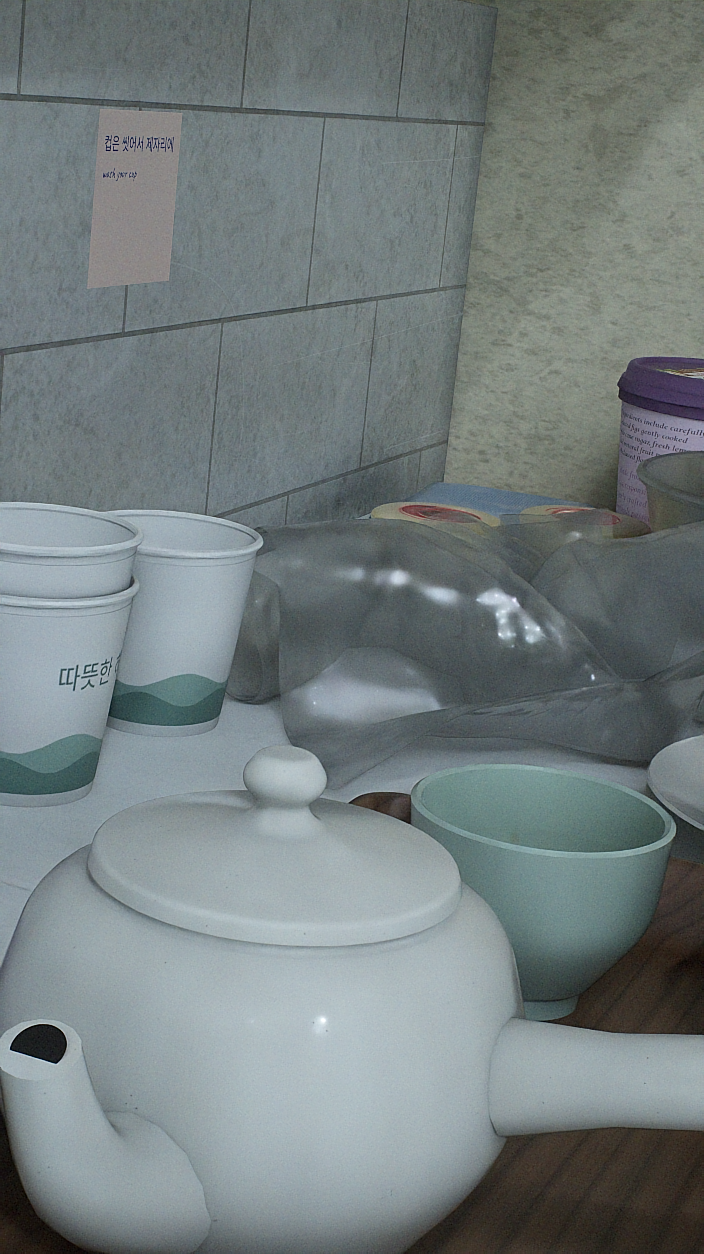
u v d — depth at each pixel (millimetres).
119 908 426
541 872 558
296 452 1153
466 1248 471
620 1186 505
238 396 1072
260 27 1015
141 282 952
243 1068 403
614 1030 589
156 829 446
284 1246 414
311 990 408
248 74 1013
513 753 843
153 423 992
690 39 1274
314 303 1137
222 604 806
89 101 883
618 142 1303
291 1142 403
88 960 418
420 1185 418
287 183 1077
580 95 1307
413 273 1263
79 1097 365
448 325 1336
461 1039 421
